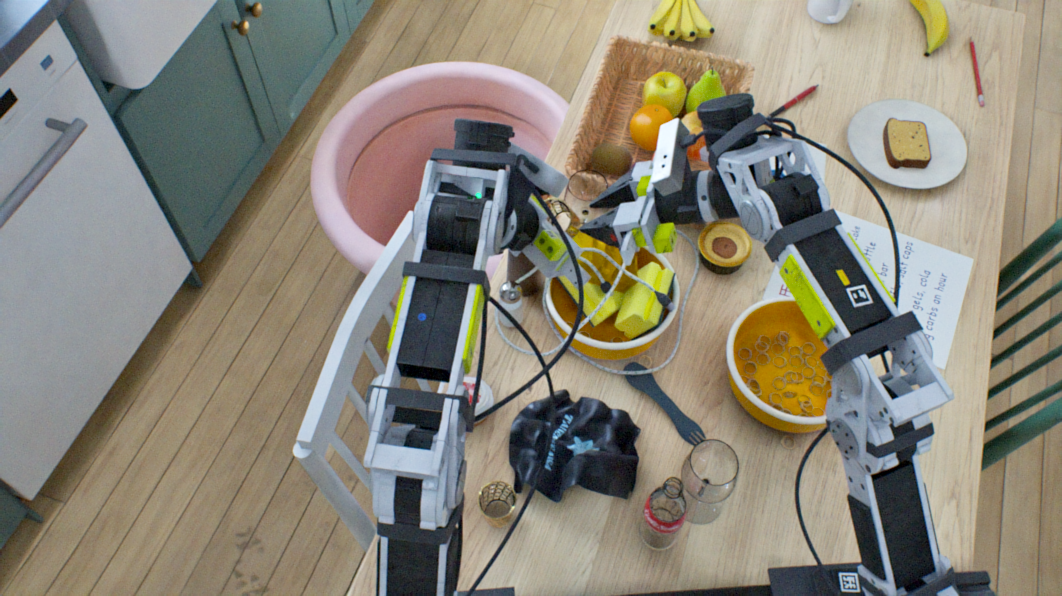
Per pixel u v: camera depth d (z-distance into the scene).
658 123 1.535
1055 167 2.584
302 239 2.389
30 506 1.997
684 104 1.659
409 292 0.846
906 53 1.741
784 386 1.350
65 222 1.741
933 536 0.974
